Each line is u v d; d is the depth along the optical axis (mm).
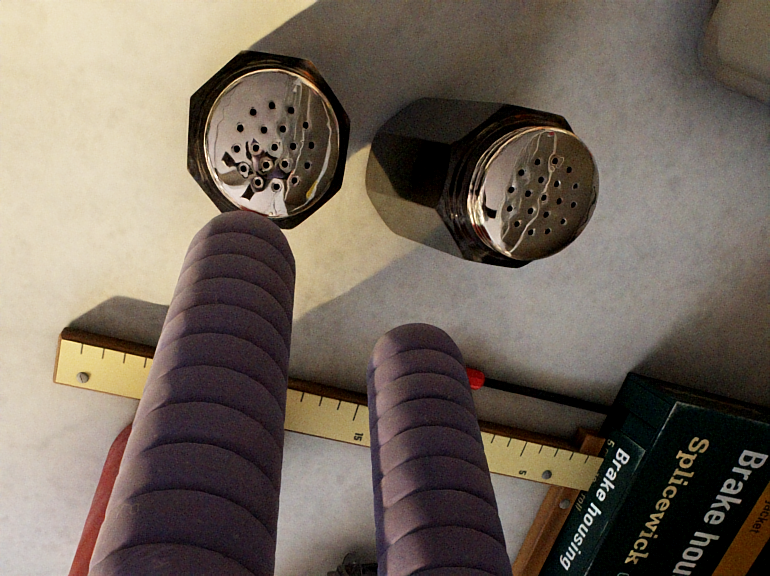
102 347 323
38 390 342
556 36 303
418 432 94
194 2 280
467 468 90
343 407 351
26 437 352
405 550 82
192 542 57
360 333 351
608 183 334
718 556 388
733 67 312
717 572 393
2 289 319
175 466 62
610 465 379
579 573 386
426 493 86
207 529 58
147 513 58
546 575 416
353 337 351
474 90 308
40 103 289
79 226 312
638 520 370
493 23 298
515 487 404
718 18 288
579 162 203
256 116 186
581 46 306
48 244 313
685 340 377
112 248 318
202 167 204
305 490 387
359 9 289
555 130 200
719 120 328
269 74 184
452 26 296
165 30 283
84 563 245
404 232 295
